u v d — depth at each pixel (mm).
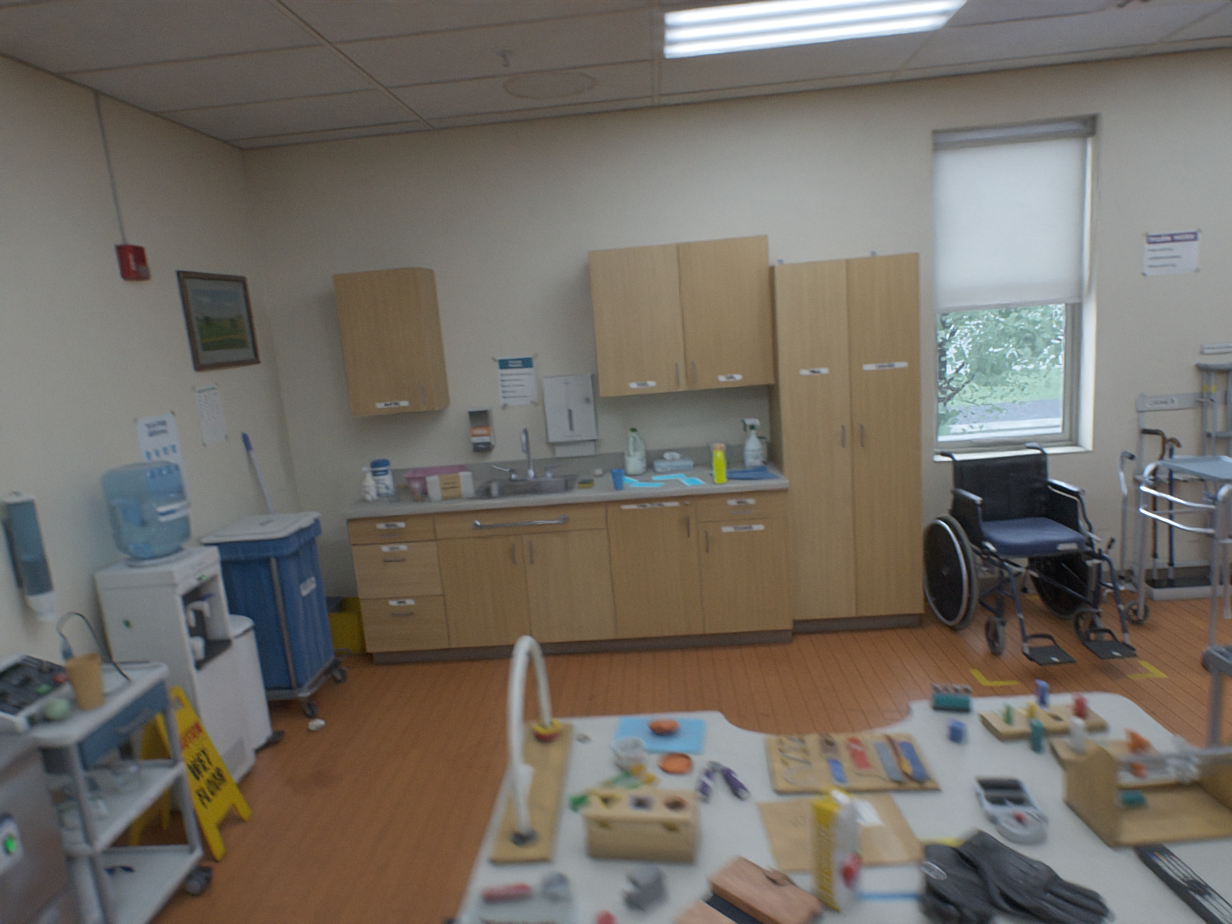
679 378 4262
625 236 4456
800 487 4186
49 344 2963
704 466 4576
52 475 2933
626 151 4369
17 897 2001
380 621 4338
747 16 3071
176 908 2641
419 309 4271
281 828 3029
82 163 3204
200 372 3921
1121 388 4460
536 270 4519
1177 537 4601
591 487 4269
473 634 4321
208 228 4082
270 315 4655
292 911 2581
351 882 2695
